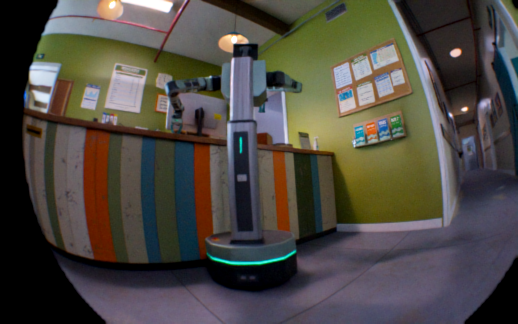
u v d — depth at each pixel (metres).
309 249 1.660
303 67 3.028
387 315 0.503
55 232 0.515
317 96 2.779
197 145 1.452
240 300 0.778
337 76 2.565
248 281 0.885
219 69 4.434
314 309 0.674
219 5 2.555
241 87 1.250
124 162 1.071
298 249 1.690
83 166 0.858
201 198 1.376
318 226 2.080
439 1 2.482
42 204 0.487
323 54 2.783
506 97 2.218
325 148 2.588
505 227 0.697
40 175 0.545
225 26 3.280
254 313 0.658
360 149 2.248
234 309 0.684
